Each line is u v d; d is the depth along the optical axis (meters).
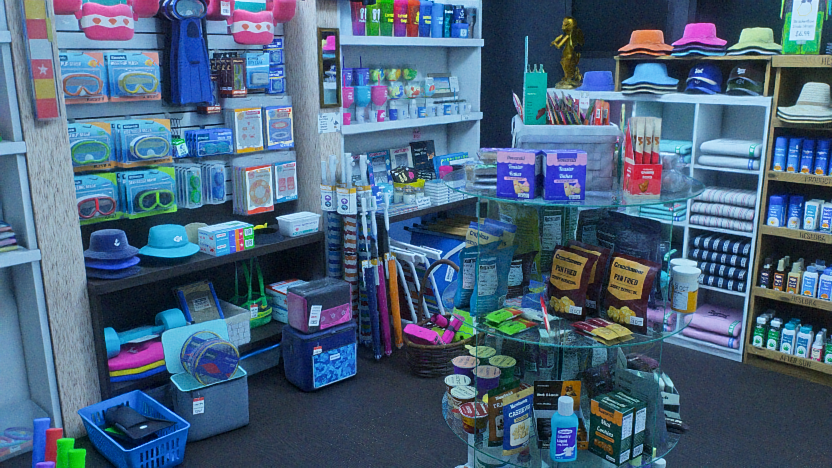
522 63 4.903
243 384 3.150
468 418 2.193
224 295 3.880
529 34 4.823
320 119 3.837
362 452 2.995
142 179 3.256
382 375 3.722
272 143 3.842
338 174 4.000
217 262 3.407
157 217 3.513
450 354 3.672
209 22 3.565
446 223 4.767
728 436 3.102
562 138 1.964
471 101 4.888
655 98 3.899
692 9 4.068
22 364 3.162
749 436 3.101
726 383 3.606
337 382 3.631
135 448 2.715
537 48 4.801
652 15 4.278
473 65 4.820
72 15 3.075
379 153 4.587
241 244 3.510
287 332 3.545
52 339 2.961
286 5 3.651
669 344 4.101
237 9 3.526
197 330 3.231
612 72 4.467
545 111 1.993
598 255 2.086
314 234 3.835
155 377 3.268
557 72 4.731
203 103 3.485
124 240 3.125
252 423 3.237
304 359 3.475
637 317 1.965
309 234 3.826
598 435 2.074
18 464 2.911
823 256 3.754
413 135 4.823
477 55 4.782
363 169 3.809
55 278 2.928
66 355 3.013
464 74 4.886
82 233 3.248
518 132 1.947
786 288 3.629
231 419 3.148
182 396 3.010
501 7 4.935
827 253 3.739
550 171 1.853
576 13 4.613
